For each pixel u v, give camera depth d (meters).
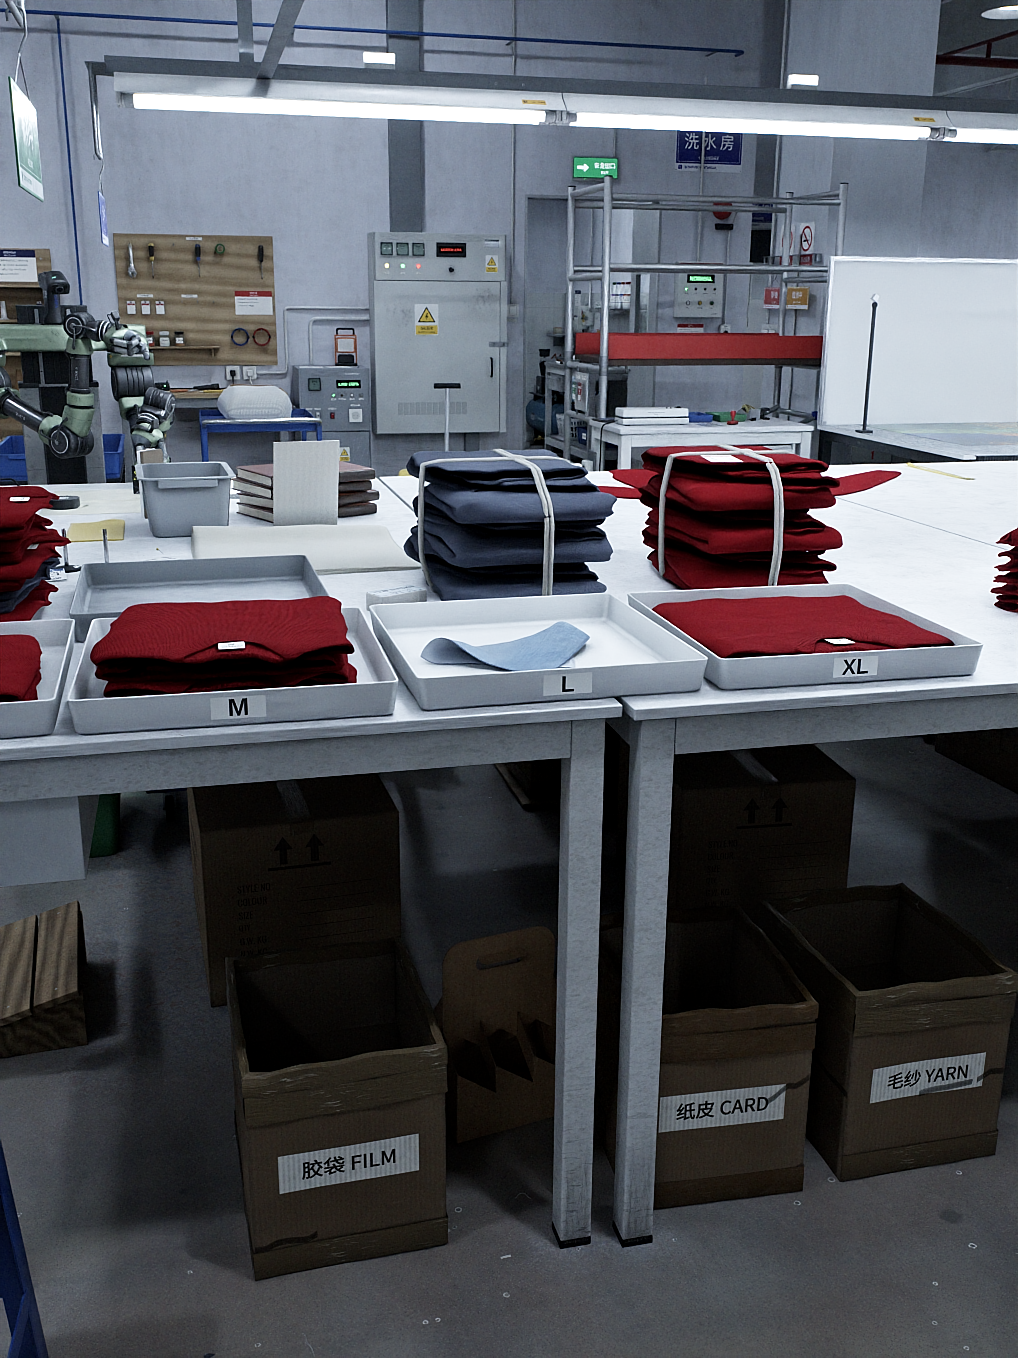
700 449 2.607
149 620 1.863
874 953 2.510
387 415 8.685
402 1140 1.959
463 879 3.315
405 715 1.722
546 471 2.299
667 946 2.388
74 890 3.237
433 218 8.639
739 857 2.910
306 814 2.687
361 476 3.259
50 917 2.827
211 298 8.427
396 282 8.461
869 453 7.271
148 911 3.130
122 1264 1.988
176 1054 2.540
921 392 6.486
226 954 2.684
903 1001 2.109
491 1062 2.289
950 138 4.062
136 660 1.787
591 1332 1.864
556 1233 2.043
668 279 9.136
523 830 3.624
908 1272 1.984
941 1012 2.137
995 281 6.414
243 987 2.201
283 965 2.212
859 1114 2.156
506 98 3.624
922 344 6.416
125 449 8.061
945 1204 2.134
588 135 8.732
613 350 6.638
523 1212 2.108
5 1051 2.521
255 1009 2.219
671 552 2.595
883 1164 2.197
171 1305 1.908
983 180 18.351
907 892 2.459
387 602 2.261
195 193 8.246
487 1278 1.966
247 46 3.475
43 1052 2.543
